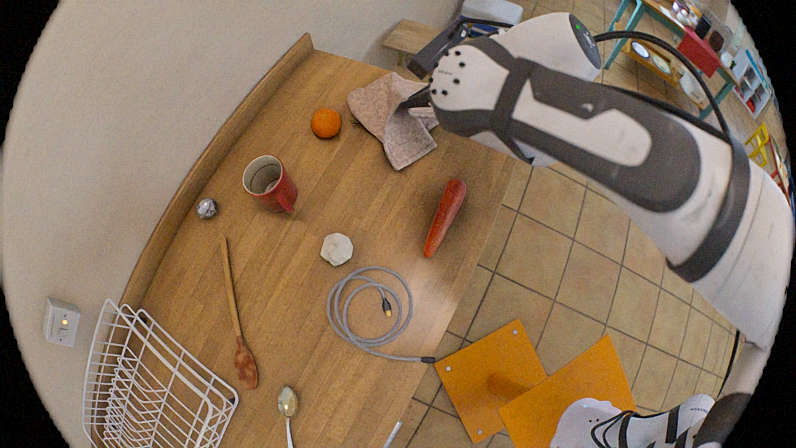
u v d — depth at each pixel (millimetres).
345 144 642
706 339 1202
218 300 535
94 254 387
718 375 1081
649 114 137
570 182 1588
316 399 475
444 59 265
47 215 260
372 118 631
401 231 575
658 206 138
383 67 1241
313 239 573
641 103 141
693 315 1274
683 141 121
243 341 509
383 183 609
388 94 657
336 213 590
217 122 587
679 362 1186
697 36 1131
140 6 282
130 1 258
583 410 529
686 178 121
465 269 548
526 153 304
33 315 223
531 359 1274
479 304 1389
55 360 275
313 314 526
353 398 475
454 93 252
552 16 262
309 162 630
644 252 1433
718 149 115
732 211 102
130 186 434
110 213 405
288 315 526
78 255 348
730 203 103
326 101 684
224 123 604
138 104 382
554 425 561
